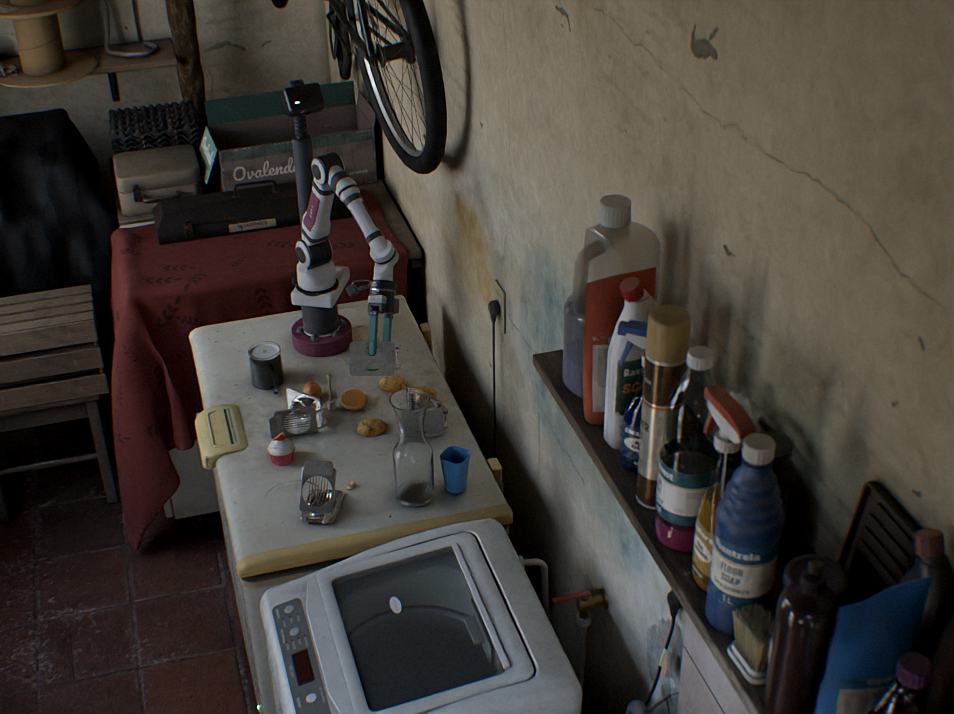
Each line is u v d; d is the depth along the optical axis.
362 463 3.169
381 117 3.665
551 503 3.102
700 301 2.047
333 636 2.598
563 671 2.473
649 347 1.799
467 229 3.453
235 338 3.682
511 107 2.870
